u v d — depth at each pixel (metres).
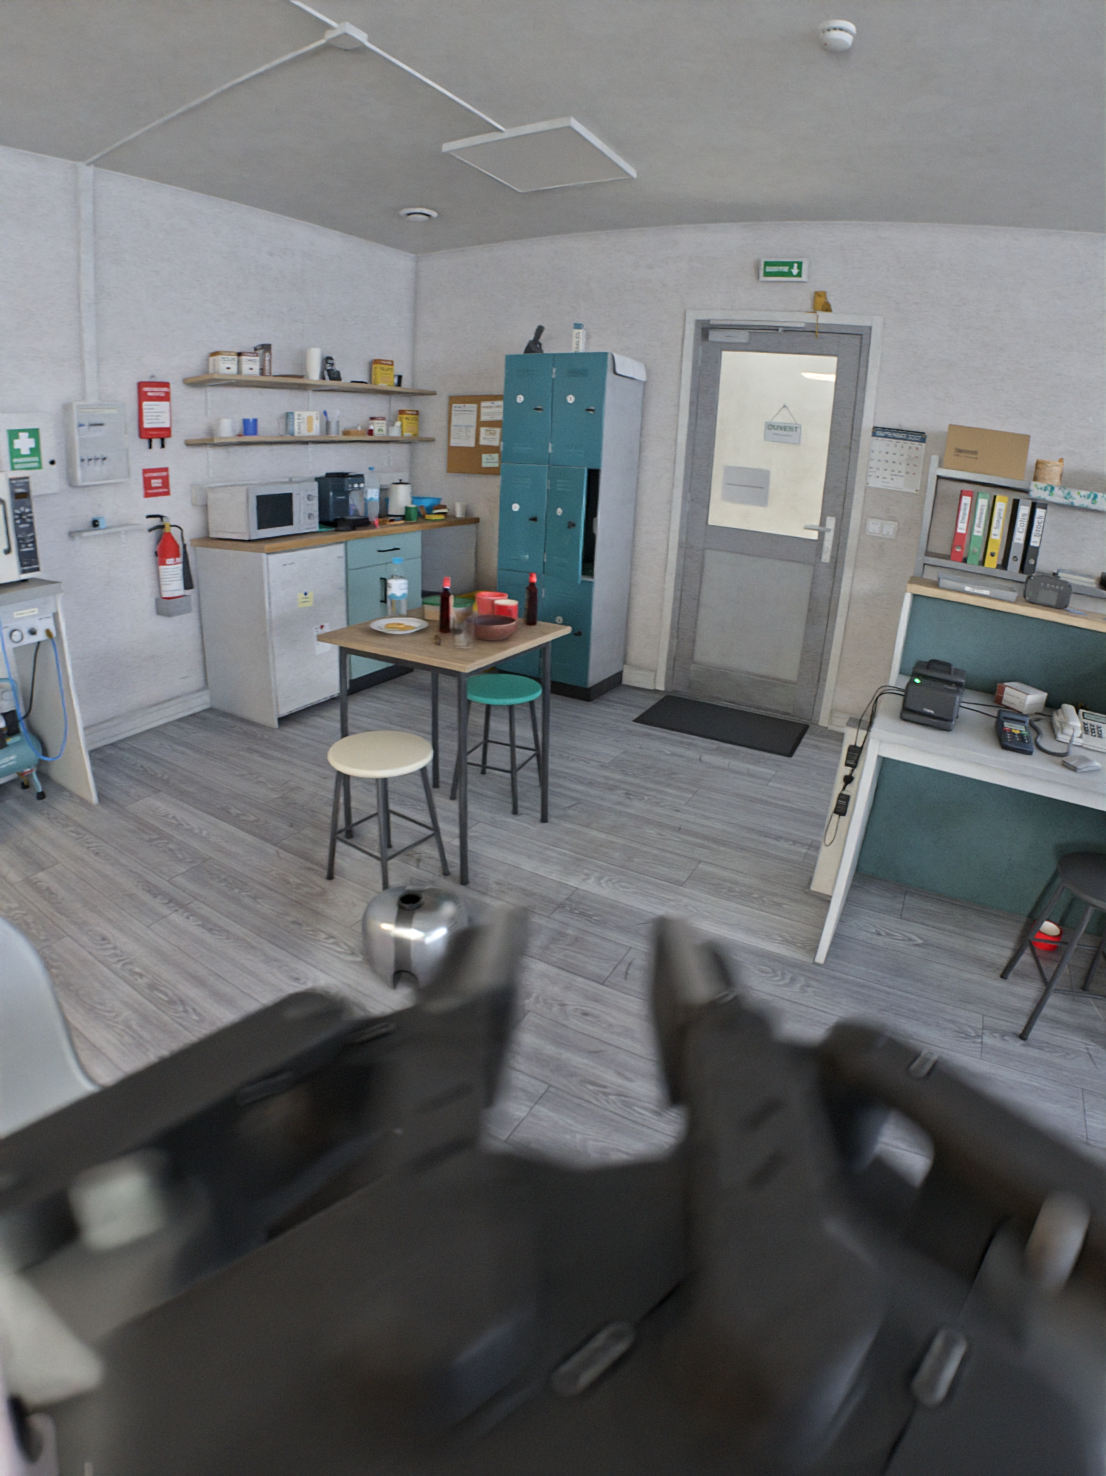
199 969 1.845
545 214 3.311
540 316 3.905
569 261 3.705
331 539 3.466
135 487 3.039
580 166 2.582
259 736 3.382
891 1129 1.456
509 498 3.829
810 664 3.844
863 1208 0.086
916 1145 1.409
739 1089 0.076
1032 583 1.843
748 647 4.002
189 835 2.495
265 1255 0.055
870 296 3.056
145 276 2.733
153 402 2.950
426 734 3.504
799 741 3.658
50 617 2.322
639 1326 0.051
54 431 2.615
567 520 3.630
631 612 4.266
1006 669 2.027
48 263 2.349
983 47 1.441
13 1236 0.051
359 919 2.128
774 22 1.503
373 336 4.061
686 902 2.304
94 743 3.134
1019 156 1.991
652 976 0.141
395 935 1.797
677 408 3.726
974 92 1.666
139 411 2.917
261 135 2.264
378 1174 0.060
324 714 3.691
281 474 3.787
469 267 3.999
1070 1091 1.517
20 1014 0.821
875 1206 0.086
